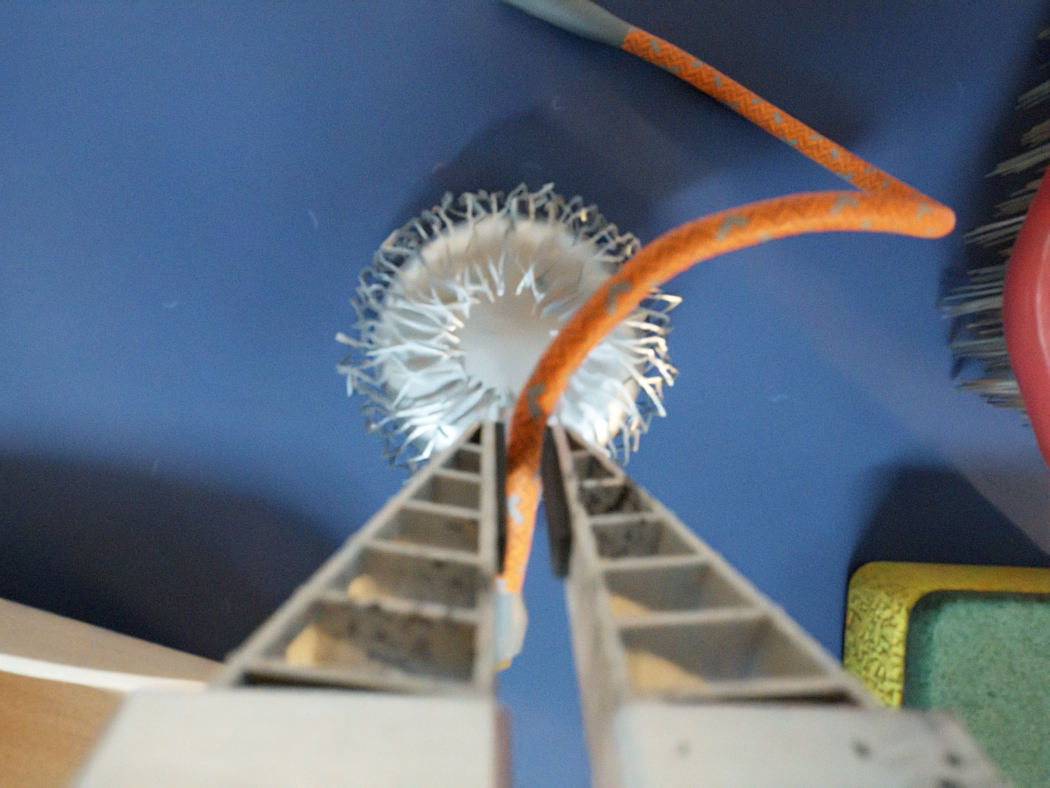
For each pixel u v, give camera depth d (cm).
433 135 16.7
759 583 16.9
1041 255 13.7
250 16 16.5
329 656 6.5
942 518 17.2
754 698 5.6
